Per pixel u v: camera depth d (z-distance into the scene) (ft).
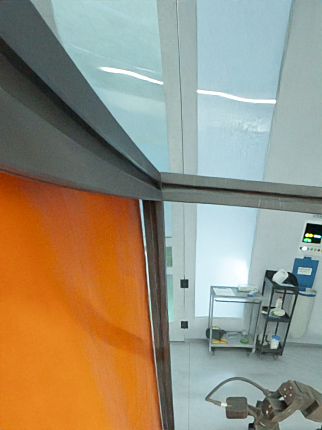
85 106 0.428
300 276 9.067
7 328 0.467
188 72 5.783
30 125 0.284
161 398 2.610
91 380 0.829
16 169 0.259
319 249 8.411
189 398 8.094
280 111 6.205
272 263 8.758
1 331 0.455
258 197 1.456
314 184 7.151
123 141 0.637
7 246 0.439
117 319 1.247
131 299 1.400
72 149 0.369
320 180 7.100
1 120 0.245
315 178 7.061
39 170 0.288
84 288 0.807
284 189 1.416
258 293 8.941
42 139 0.301
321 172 6.985
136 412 1.777
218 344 9.617
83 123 0.443
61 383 0.664
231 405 1.709
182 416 7.463
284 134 6.440
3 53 0.299
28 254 0.480
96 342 0.939
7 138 0.249
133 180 0.730
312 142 6.583
